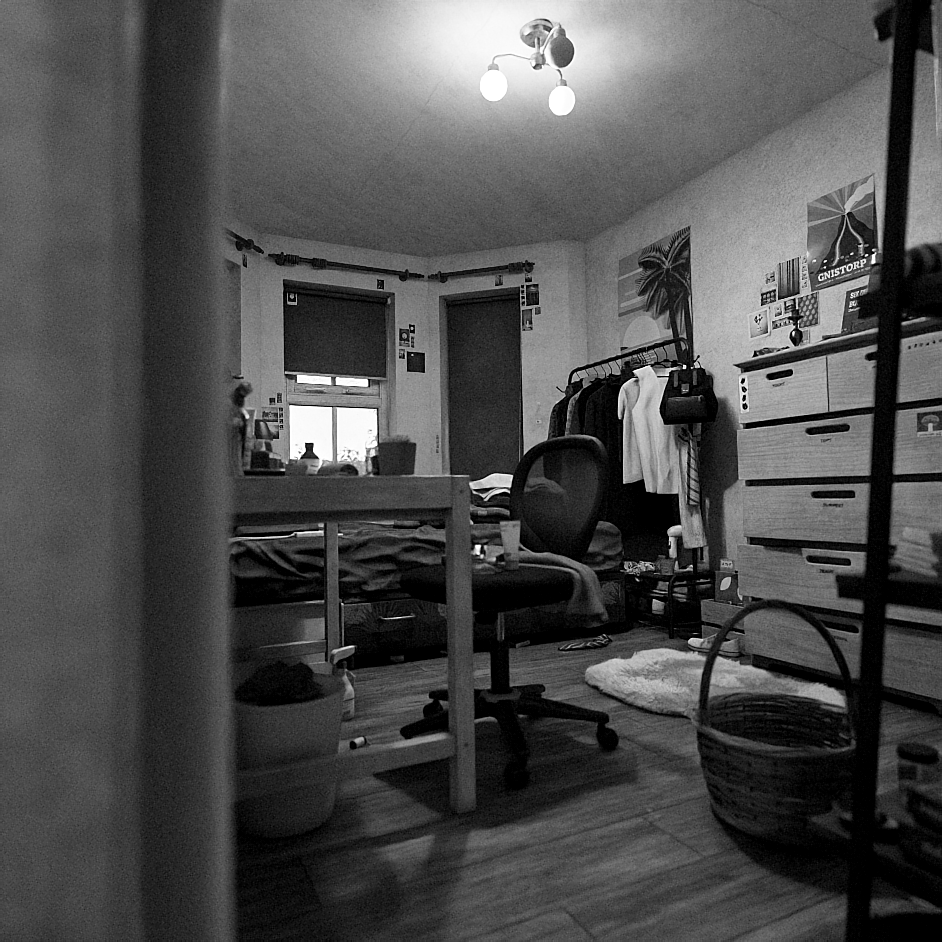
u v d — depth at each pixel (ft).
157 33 1.044
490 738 6.388
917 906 3.705
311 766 4.447
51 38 0.750
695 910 3.707
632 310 13.392
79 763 0.740
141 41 1.033
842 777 4.220
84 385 0.759
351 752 4.632
